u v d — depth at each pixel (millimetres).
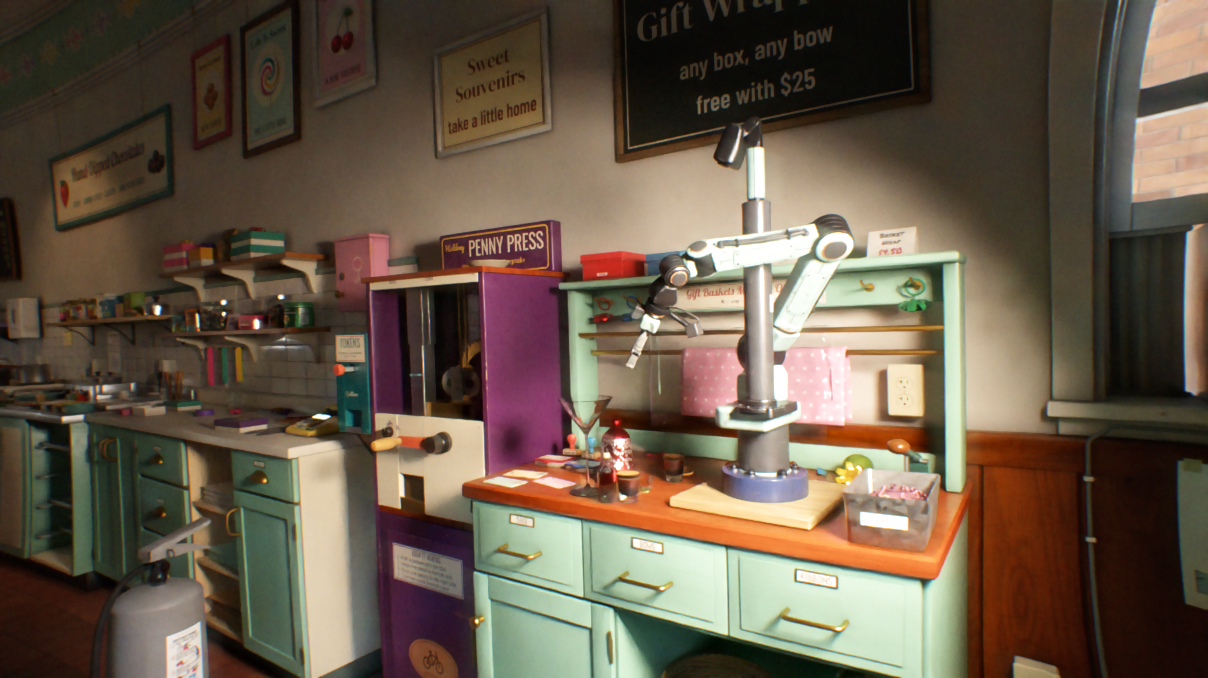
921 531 1011
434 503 1871
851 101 1604
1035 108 1390
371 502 2376
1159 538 1292
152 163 3919
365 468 2357
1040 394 1405
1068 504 1364
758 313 1199
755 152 1201
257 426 2545
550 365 1954
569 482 1532
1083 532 1352
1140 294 1414
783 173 1717
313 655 2176
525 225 2027
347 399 2094
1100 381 1342
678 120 1879
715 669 1504
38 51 4841
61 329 4976
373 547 2381
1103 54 1328
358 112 2742
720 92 1802
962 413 1356
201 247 3240
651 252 1954
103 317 4046
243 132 3254
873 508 1046
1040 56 1383
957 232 1489
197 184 3608
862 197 1606
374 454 2023
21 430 3528
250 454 2297
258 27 3163
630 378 2014
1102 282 1334
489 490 1519
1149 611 1309
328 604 2228
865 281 1514
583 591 1388
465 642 1812
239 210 3343
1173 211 1376
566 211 2133
